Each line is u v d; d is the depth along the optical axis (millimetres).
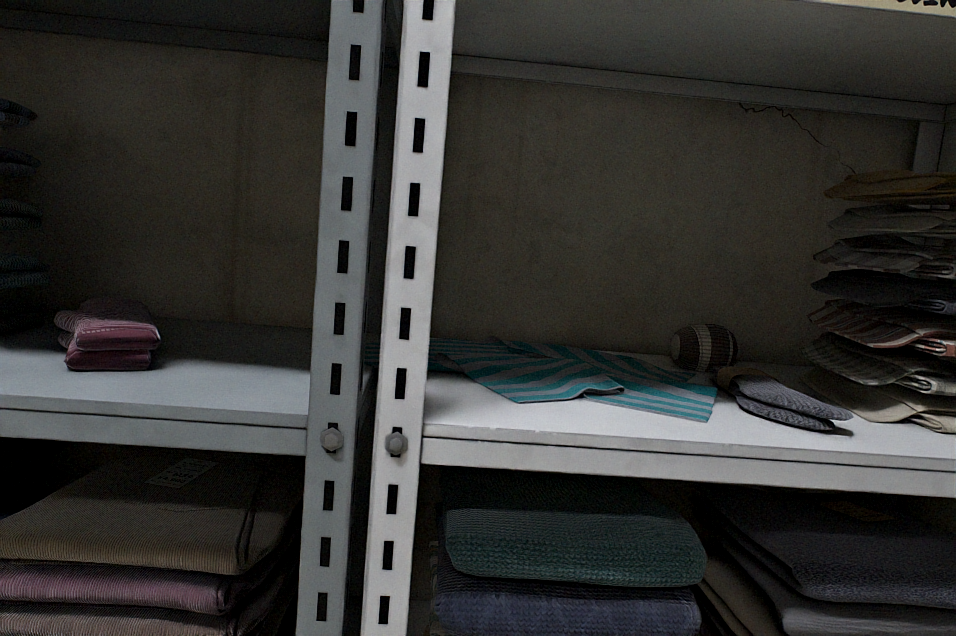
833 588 690
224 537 695
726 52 840
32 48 963
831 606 711
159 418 592
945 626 712
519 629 665
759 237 1054
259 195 1007
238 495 808
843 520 842
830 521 831
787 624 701
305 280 1027
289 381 706
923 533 793
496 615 666
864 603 718
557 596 689
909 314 834
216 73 980
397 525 613
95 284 1011
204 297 1022
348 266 579
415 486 609
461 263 1036
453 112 1005
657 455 620
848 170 1048
